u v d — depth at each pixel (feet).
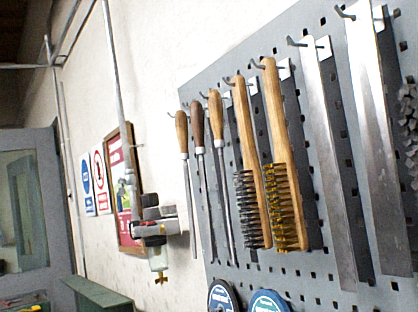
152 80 4.218
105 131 5.866
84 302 6.799
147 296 4.989
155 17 4.004
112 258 6.192
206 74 3.038
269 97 2.218
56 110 8.976
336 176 1.891
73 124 7.636
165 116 4.024
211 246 2.879
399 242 1.601
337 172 2.030
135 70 4.609
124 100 5.029
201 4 3.228
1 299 7.581
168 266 4.324
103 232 6.503
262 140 2.528
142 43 4.355
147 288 4.961
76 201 7.664
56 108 8.953
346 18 1.746
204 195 2.937
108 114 5.661
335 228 1.925
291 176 2.142
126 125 4.791
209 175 3.145
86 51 6.343
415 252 1.832
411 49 1.635
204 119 3.128
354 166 1.935
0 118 14.706
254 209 2.392
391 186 1.614
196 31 3.337
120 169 5.214
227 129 2.862
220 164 2.720
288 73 2.258
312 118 1.990
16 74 15.114
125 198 5.151
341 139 1.988
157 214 3.996
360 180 1.913
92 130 6.487
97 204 6.662
